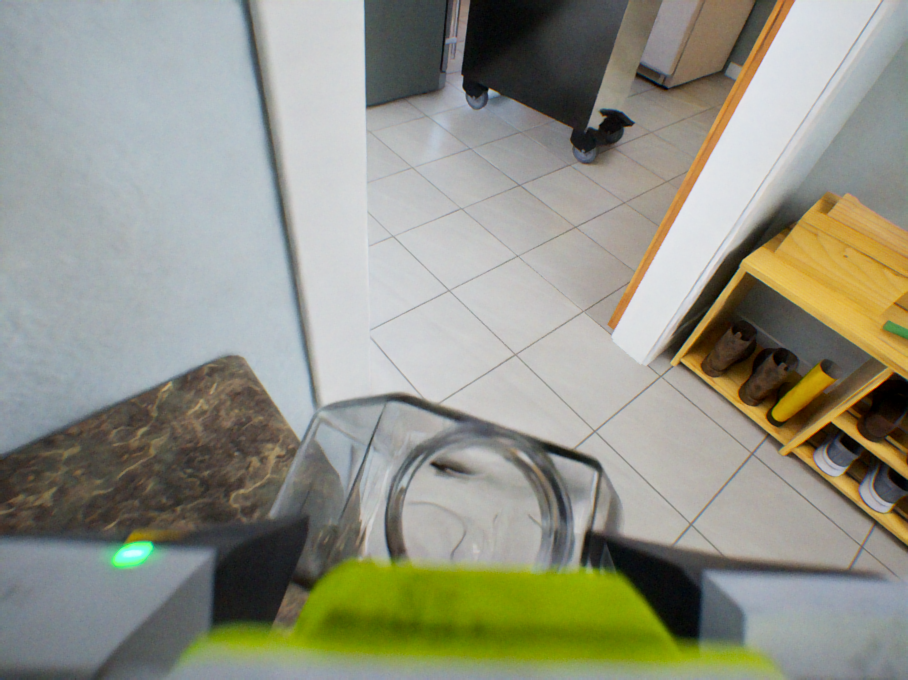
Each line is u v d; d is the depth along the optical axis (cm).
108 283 28.4
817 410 149.9
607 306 179.0
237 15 23.9
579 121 224.3
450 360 154.6
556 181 227.1
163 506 30.2
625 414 150.1
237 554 8.6
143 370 34.1
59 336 28.6
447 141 237.1
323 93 28.0
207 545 8.4
